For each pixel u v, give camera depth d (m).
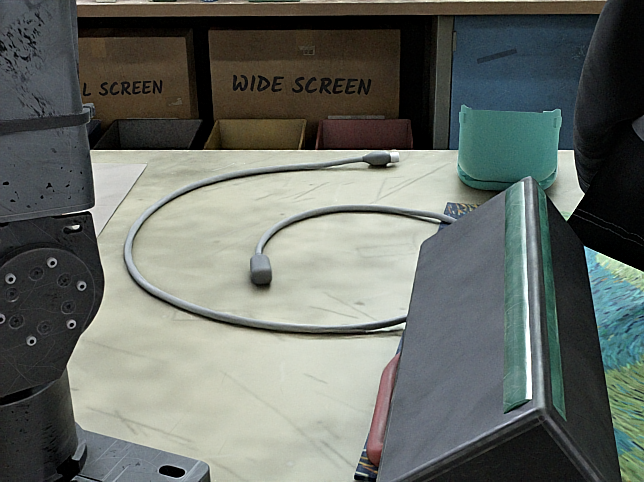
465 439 0.386
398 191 0.846
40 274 0.424
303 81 3.074
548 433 0.370
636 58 0.575
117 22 3.227
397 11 2.474
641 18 0.568
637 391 0.555
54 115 0.407
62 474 0.488
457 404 0.413
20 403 0.446
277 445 0.520
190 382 0.577
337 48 3.024
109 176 0.888
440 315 0.502
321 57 3.038
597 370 0.460
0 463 0.454
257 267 0.684
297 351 0.607
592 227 0.634
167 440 0.525
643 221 0.642
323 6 2.477
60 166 0.417
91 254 0.442
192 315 0.651
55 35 0.396
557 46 2.522
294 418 0.542
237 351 0.608
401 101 3.294
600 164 0.622
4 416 0.445
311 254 0.734
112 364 0.596
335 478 0.494
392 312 0.650
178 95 3.113
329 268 0.712
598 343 0.491
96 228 0.782
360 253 0.734
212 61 3.060
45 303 0.429
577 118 0.608
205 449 0.518
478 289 0.496
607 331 0.617
